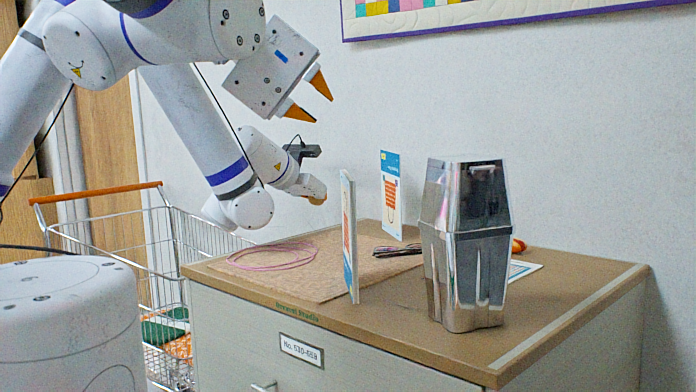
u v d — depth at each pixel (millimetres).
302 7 1758
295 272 1181
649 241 1170
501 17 1292
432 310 918
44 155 3498
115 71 684
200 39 628
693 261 1120
